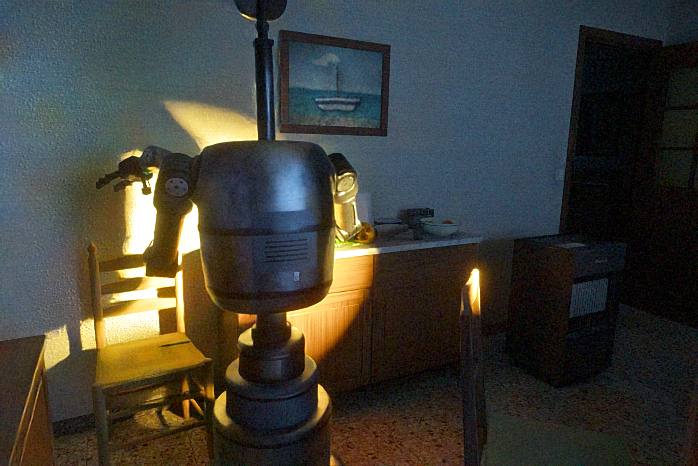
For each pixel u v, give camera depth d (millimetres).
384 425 2166
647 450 2012
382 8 2429
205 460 1912
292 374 1406
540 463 1228
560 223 3368
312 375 1437
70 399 2059
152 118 2015
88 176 1941
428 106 2670
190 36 2028
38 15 1771
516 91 2962
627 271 3811
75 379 2054
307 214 1258
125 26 1909
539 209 3253
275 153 1220
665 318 3571
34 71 1795
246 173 1201
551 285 2467
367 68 2431
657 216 3559
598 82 6366
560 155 3256
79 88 1872
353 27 2372
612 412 2297
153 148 1514
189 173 1273
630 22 3354
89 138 1919
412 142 2662
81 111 1889
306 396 1404
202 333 2285
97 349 1948
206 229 1258
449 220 2563
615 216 6197
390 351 2319
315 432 1389
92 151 1932
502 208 3085
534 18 2925
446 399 2394
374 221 2526
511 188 3091
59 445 1994
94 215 1976
